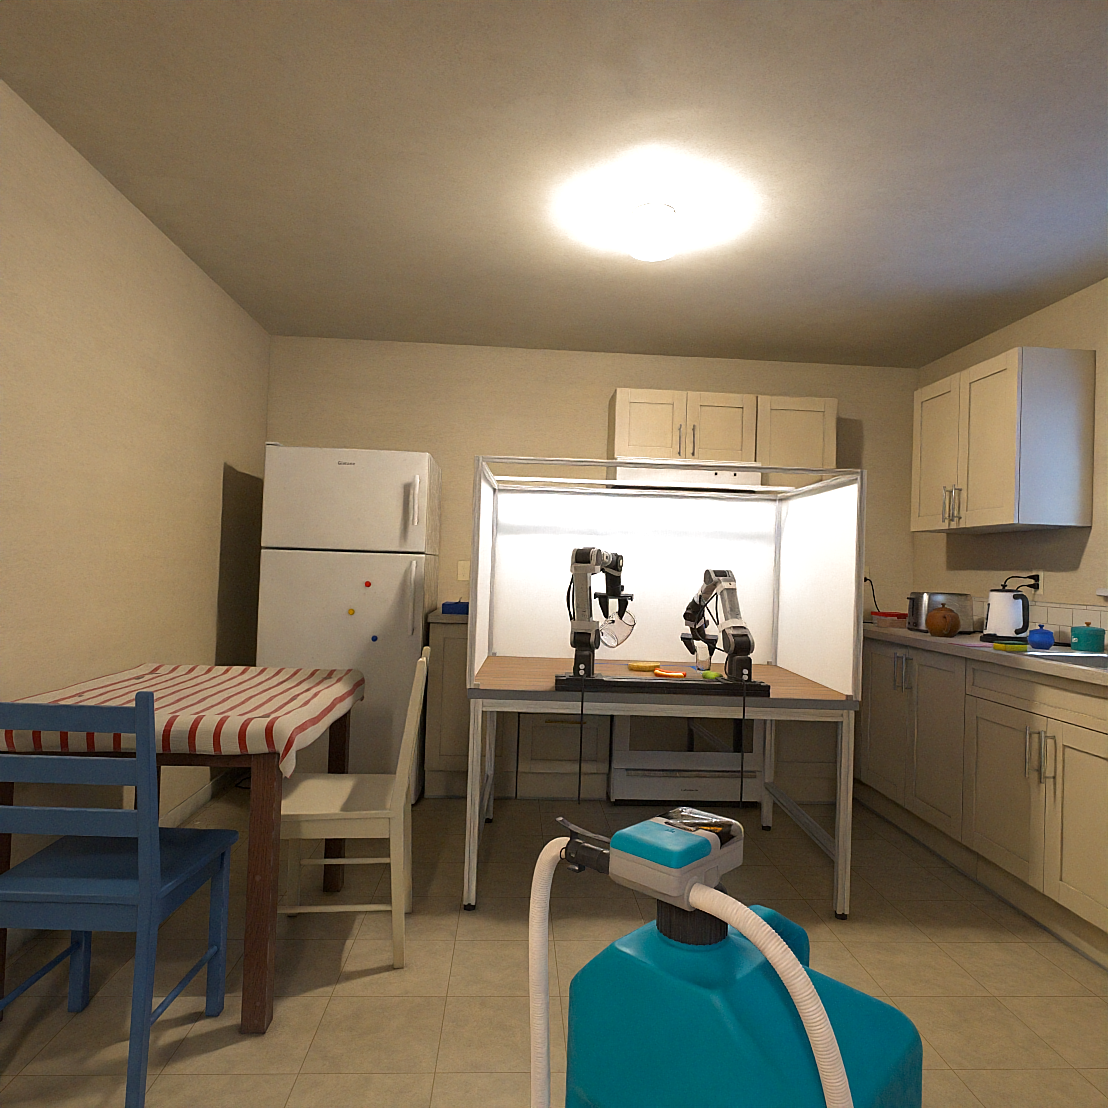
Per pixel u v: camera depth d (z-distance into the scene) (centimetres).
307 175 245.0
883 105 198.3
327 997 200.4
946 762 304.5
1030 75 184.6
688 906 89.6
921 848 326.5
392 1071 172.3
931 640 312.5
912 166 227.2
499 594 346.3
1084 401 307.9
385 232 285.5
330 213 271.4
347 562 349.6
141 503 283.3
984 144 214.4
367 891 265.3
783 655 337.7
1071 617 315.7
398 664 350.3
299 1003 197.3
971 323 364.1
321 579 348.8
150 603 293.2
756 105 200.2
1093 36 170.7
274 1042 181.1
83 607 247.3
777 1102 85.4
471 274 324.1
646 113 205.3
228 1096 162.5
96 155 237.1
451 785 374.0
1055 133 208.0
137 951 155.9
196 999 197.5
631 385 435.1
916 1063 102.6
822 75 187.2
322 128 217.9
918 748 325.6
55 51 188.2
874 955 232.7
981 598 376.6
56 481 230.4
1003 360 315.6
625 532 348.1
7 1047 176.0
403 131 218.0
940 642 304.2
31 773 154.6
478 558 254.4
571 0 165.3
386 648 350.1
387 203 262.3
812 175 234.3
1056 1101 169.9
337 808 216.0
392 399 426.5
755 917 85.1
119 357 264.1
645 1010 95.7
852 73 186.1
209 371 341.1
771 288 328.2
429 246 296.8
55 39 183.8
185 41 182.9
